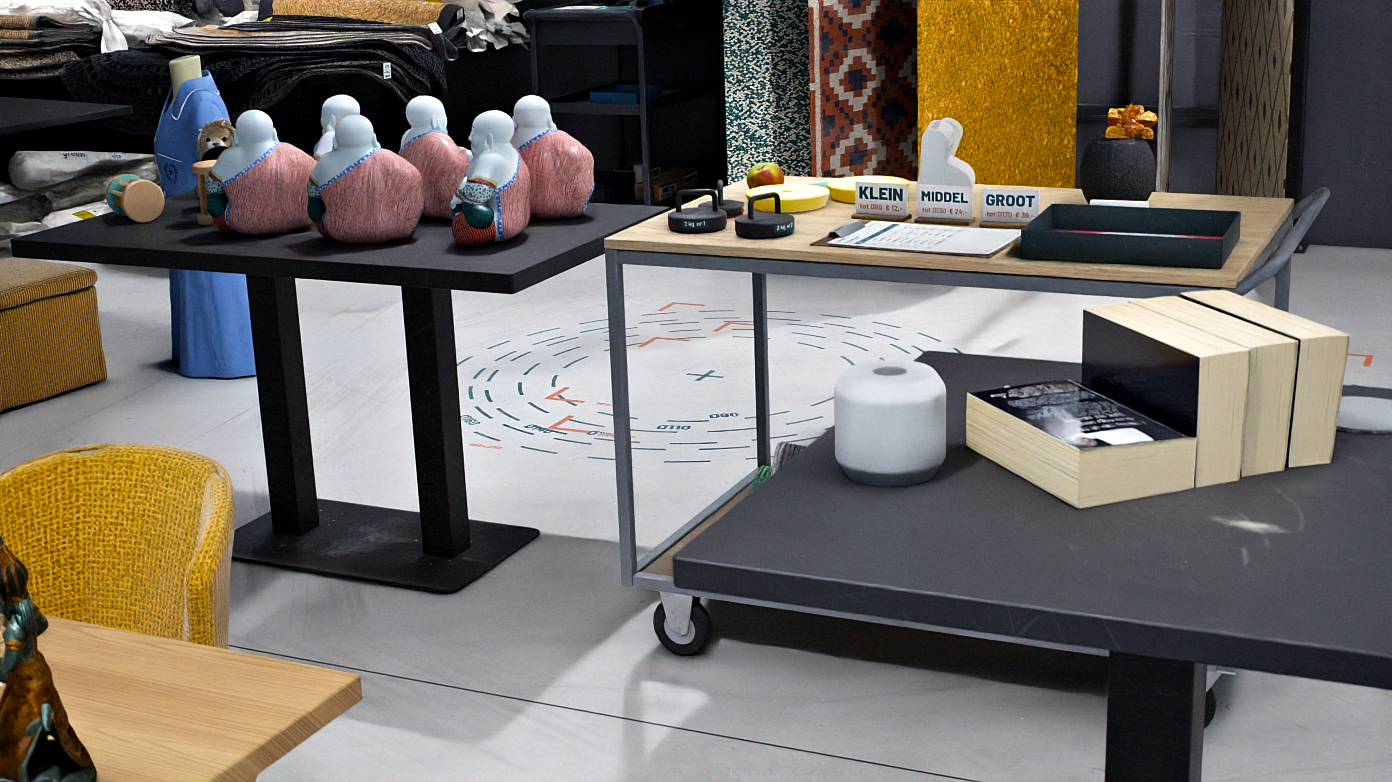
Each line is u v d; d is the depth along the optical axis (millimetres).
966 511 1392
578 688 3456
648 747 3217
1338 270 6528
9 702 1516
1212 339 1440
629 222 3891
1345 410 1589
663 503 4428
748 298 6429
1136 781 1508
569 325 6149
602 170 8167
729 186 3812
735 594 1310
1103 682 3398
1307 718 3225
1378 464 1460
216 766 1588
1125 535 1332
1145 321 1501
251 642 3714
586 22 7104
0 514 2301
